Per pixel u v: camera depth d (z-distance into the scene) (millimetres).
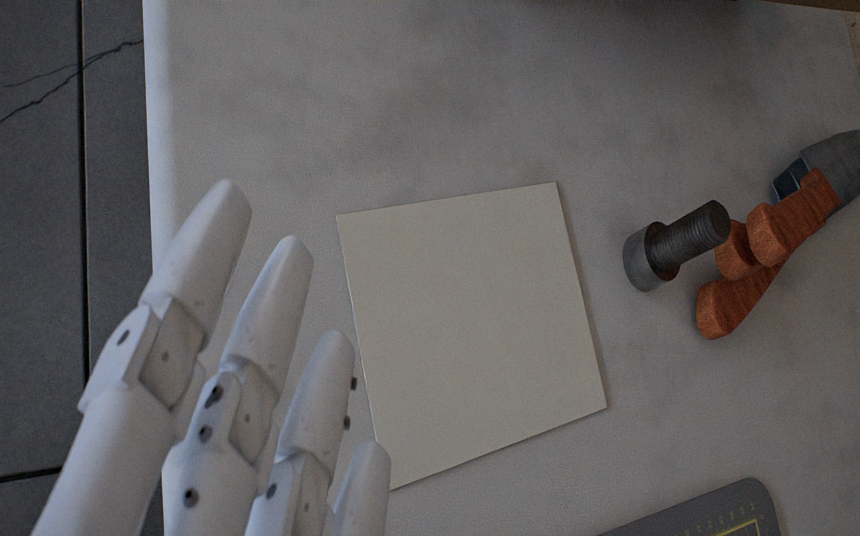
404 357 318
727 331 394
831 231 497
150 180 295
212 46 310
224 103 307
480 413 329
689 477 382
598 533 346
